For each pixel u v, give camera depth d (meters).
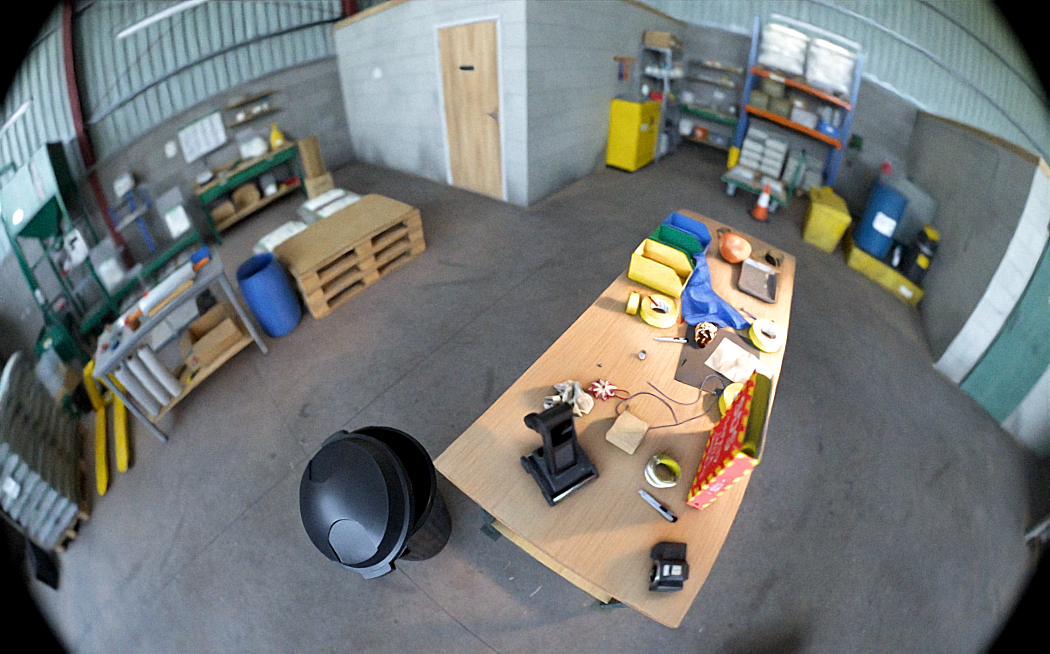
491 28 2.656
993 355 1.240
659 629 1.101
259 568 1.192
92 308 2.160
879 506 1.262
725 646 0.969
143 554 0.952
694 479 0.853
